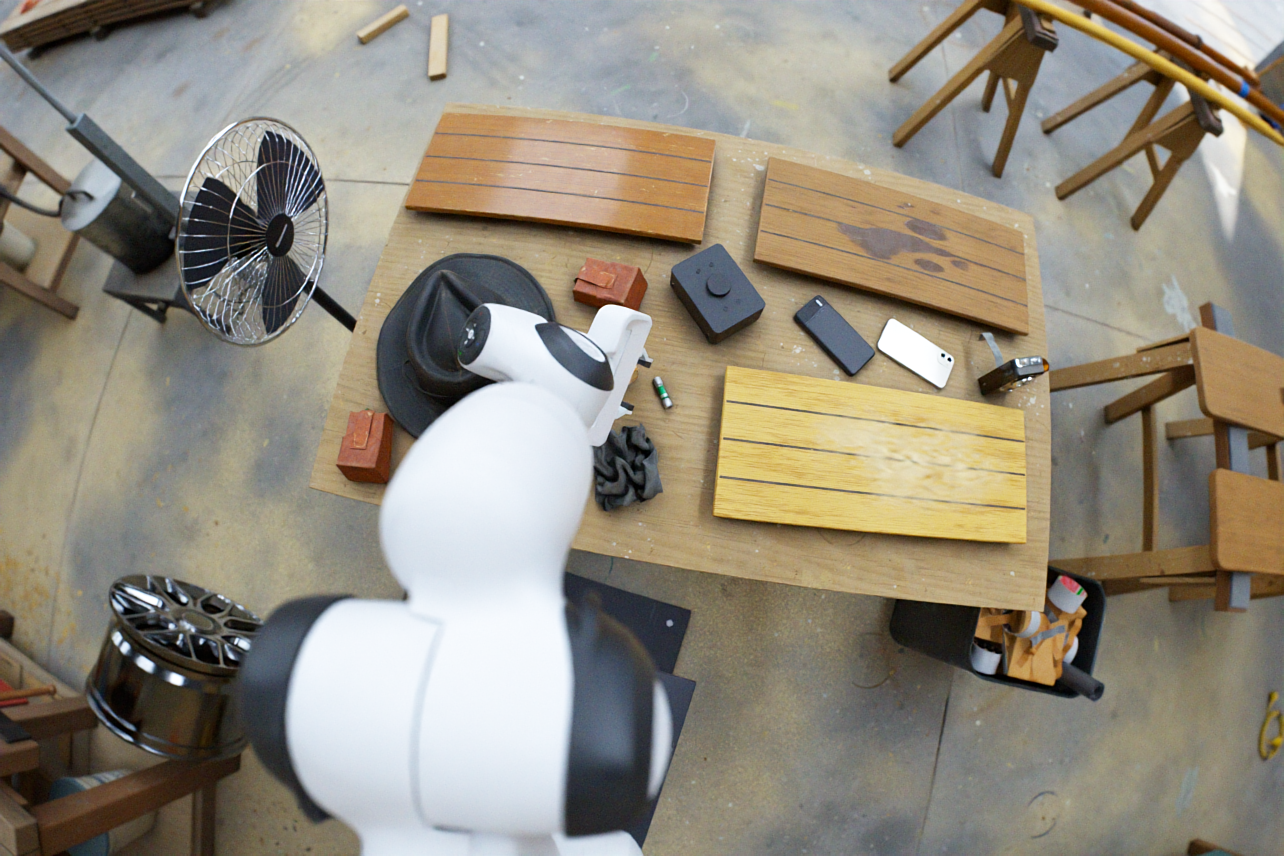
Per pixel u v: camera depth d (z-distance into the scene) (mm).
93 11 1960
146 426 1590
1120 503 1637
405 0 2124
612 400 782
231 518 1531
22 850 510
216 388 1635
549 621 245
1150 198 1773
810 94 2011
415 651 220
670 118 1946
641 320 759
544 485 272
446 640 229
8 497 1482
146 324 1686
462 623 237
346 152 1880
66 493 1508
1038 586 845
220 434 1596
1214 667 1481
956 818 1372
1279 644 1495
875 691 1477
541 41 2044
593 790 202
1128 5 1306
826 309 941
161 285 1386
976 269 951
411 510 242
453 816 200
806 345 938
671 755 755
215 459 1575
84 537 1474
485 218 981
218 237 735
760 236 946
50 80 2092
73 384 1615
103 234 1152
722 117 1957
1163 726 1430
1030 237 1024
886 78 2064
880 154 1947
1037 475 895
